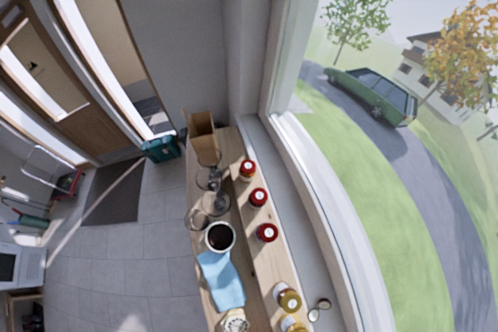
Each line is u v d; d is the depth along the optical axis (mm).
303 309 249
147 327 537
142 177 1405
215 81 1085
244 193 477
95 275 694
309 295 302
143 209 1189
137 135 1380
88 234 920
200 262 379
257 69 565
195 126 596
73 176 1172
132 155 1611
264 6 298
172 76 912
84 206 1096
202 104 1279
